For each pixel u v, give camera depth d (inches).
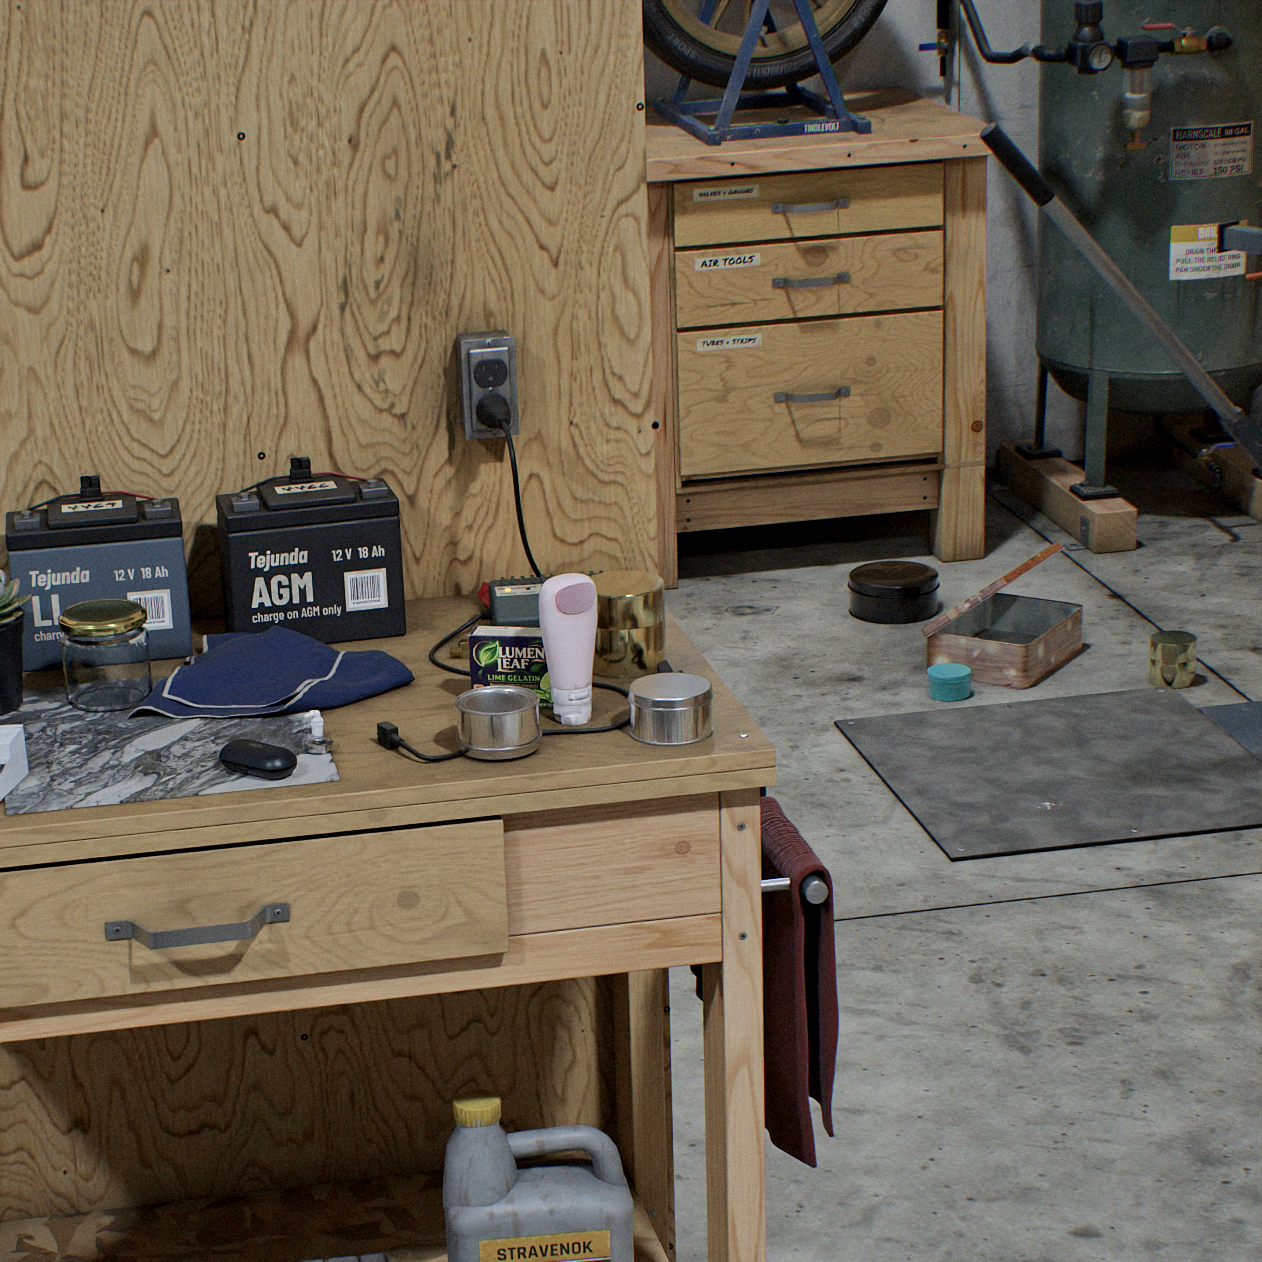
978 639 217.44
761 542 254.17
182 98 118.94
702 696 109.09
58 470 123.48
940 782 200.17
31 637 120.83
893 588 231.11
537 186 122.09
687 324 235.24
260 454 124.39
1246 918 177.98
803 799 199.63
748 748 108.64
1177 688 215.19
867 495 244.03
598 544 127.78
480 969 110.79
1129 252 241.08
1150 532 250.58
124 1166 134.90
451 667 118.30
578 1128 119.17
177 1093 134.01
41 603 120.38
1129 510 244.85
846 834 193.60
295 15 118.41
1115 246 241.51
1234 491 255.81
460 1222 118.43
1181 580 238.21
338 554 121.10
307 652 118.81
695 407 237.68
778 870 114.09
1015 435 268.94
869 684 219.77
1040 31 244.57
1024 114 258.83
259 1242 131.75
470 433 123.60
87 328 121.61
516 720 108.19
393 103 120.14
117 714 115.72
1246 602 232.25
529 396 125.11
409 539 126.56
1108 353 244.86
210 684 116.64
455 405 124.81
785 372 237.68
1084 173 241.40
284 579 121.06
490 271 123.05
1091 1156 152.33
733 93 233.65
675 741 109.26
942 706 214.59
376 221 121.70
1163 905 180.42
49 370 121.99
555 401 125.34
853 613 234.35
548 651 111.03
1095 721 209.12
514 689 110.51
